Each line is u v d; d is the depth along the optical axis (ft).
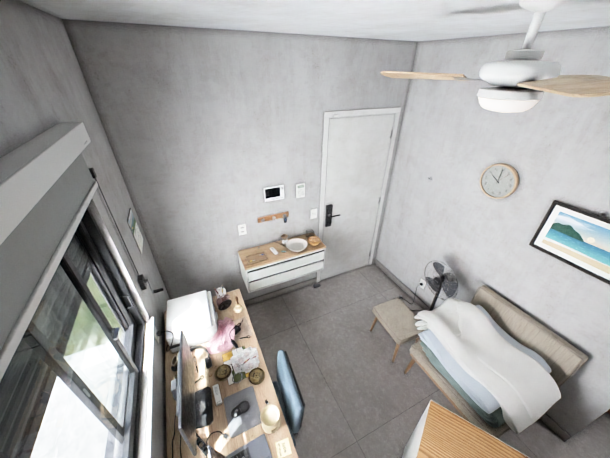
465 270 8.407
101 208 4.485
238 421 5.010
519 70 2.529
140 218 7.144
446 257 8.964
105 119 5.799
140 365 4.854
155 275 7.456
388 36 6.861
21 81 2.954
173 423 4.979
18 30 3.164
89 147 4.630
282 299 10.847
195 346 6.236
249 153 7.566
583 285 5.801
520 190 6.501
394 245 11.282
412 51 8.216
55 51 4.154
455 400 6.460
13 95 2.735
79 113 4.547
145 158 6.499
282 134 7.713
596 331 5.774
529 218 6.459
